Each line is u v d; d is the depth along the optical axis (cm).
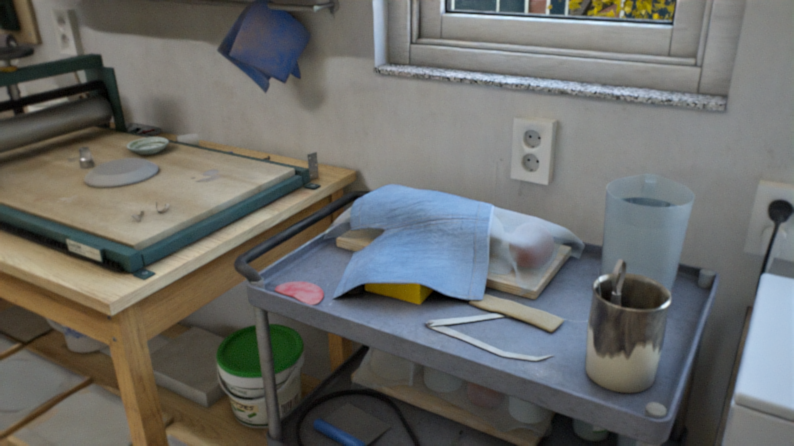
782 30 106.3
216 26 169.4
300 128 167.3
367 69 150.2
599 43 129.9
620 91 123.5
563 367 96.7
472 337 104.0
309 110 163.6
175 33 178.1
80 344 204.8
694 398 138.1
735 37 114.9
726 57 116.7
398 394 142.7
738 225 120.8
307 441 132.3
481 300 113.0
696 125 118.2
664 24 124.3
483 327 106.5
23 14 207.2
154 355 197.0
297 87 162.9
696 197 122.8
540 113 132.6
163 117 193.4
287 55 151.1
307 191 149.1
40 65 160.6
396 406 139.8
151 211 129.1
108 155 160.8
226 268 133.5
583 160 131.5
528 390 91.7
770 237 114.5
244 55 148.7
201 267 127.5
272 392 125.9
